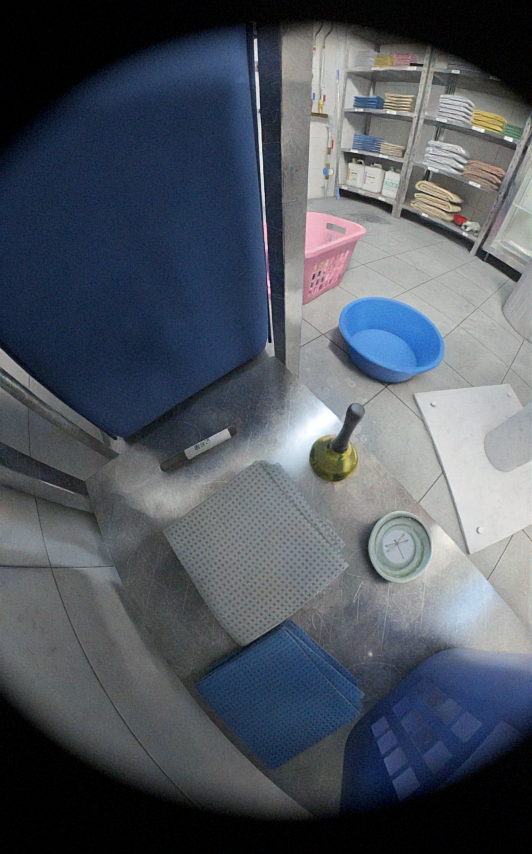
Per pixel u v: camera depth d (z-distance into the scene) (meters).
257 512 0.243
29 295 0.172
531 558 0.446
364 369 0.722
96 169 0.135
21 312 0.175
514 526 0.484
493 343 0.854
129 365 0.343
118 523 0.304
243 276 0.367
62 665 0.129
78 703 0.109
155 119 0.129
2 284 0.141
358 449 0.366
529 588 0.406
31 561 0.187
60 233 0.157
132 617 0.290
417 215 1.779
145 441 0.371
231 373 0.565
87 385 0.308
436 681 0.157
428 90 0.702
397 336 0.832
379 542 0.290
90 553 0.307
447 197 1.258
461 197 1.278
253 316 0.454
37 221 0.131
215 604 0.196
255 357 0.589
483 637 0.216
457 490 0.545
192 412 0.398
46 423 0.379
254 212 0.288
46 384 0.263
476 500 0.529
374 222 1.537
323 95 1.003
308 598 0.199
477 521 0.502
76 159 0.115
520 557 0.452
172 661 0.215
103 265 0.217
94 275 0.217
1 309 0.154
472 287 1.095
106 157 0.132
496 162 0.941
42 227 0.139
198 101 0.133
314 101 1.073
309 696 0.178
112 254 0.215
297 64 0.088
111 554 0.280
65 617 0.180
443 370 0.761
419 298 0.980
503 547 0.473
